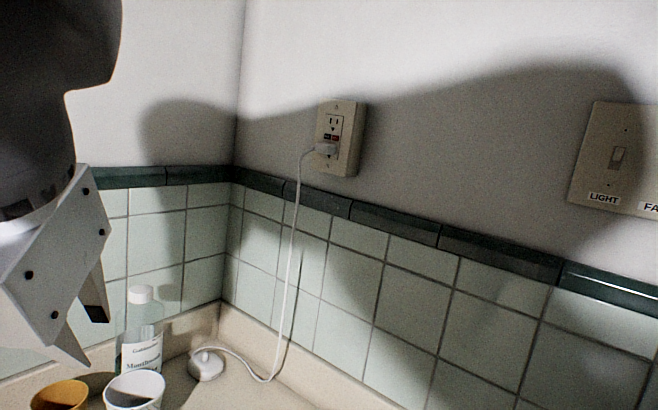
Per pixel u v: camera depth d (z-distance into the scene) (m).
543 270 0.453
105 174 0.576
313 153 0.616
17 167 0.210
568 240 0.447
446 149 0.522
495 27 0.470
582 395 0.446
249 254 0.775
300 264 0.694
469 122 0.501
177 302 0.752
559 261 0.446
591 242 0.434
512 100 0.467
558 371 0.459
